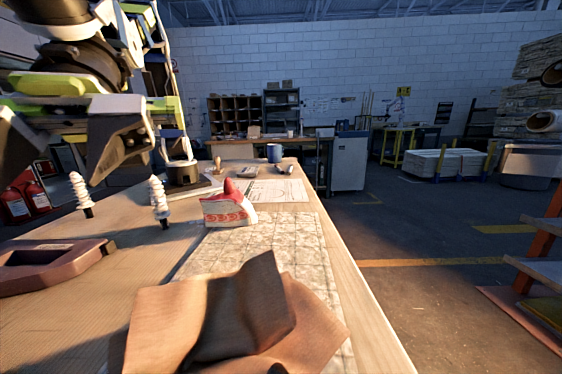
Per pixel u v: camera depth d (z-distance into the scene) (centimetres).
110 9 21.1
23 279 23.2
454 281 127.1
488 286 121.1
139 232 36.7
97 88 16.7
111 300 22.3
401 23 434.3
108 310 21.1
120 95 17.0
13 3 15.4
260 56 456.8
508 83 471.3
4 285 22.7
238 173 71.8
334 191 298.3
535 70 315.3
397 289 122.8
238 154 253.4
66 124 16.4
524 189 272.0
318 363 15.0
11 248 28.8
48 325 19.7
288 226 36.0
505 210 218.8
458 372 81.8
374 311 19.9
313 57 456.7
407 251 157.5
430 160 310.9
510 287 119.8
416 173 333.1
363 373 15.1
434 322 102.2
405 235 179.2
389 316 106.2
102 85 18.3
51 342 18.1
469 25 434.5
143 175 354.3
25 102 14.9
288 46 449.9
